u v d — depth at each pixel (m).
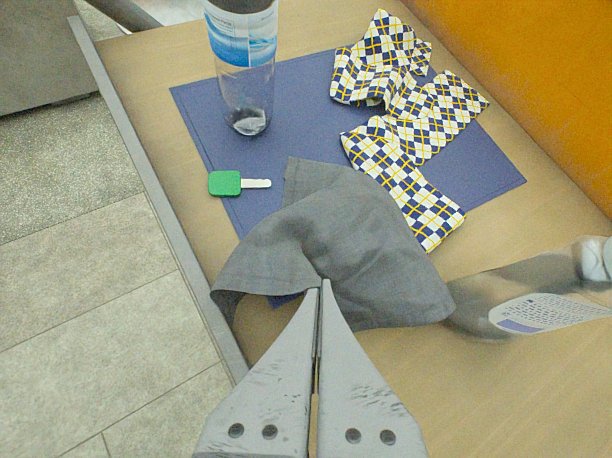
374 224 0.199
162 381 0.792
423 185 0.309
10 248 0.864
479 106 0.376
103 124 1.063
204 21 0.368
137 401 0.767
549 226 0.322
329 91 0.350
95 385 0.768
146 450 0.732
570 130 0.336
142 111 0.305
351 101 0.346
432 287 0.209
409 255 0.208
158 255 0.916
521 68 0.351
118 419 0.748
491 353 0.260
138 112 0.304
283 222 0.195
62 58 0.940
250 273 0.184
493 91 0.389
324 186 0.281
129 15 0.332
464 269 0.287
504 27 0.348
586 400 0.256
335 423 0.095
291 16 0.395
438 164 0.331
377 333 0.253
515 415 0.243
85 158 1.004
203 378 0.808
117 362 0.794
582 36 0.295
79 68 0.987
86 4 1.275
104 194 0.965
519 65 0.352
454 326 0.264
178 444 0.745
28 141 0.998
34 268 0.853
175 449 0.741
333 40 0.388
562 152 0.352
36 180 0.951
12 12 0.798
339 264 0.198
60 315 0.817
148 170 0.250
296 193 0.290
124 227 0.934
